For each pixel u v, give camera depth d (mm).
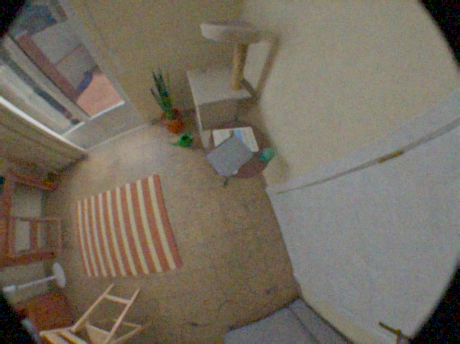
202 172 1206
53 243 628
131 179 1118
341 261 376
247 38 377
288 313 579
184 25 550
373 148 226
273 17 360
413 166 111
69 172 1041
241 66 588
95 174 1088
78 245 740
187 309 695
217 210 1084
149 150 1254
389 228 177
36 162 622
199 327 615
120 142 1269
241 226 1043
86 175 1066
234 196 1141
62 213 823
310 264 634
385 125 175
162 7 382
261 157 713
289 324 464
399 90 104
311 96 419
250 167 722
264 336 433
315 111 430
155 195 1079
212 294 782
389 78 117
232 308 728
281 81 555
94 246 785
